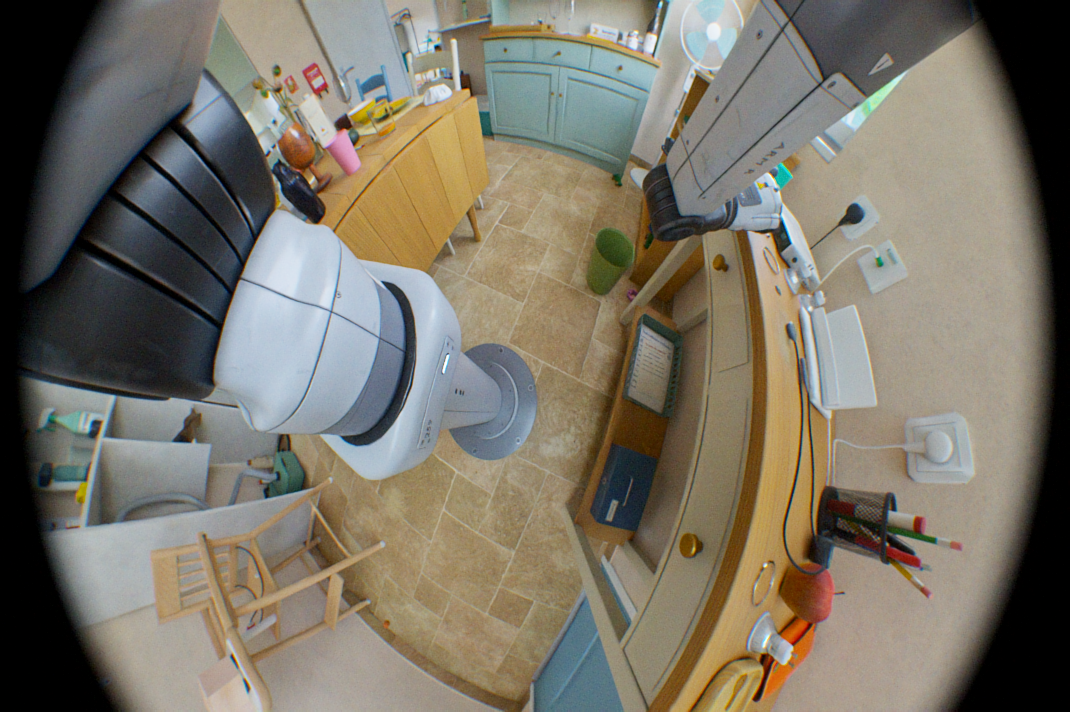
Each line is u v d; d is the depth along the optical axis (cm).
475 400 42.5
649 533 52.8
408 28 149.3
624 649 14.0
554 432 88.1
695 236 43.9
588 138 124.7
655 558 43.5
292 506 40.2
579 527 57.9
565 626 57.1
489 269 111.6
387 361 13.5
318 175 30.4
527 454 85.1
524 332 101.2
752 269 18.2
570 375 95.6
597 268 91.5
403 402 15.2
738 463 15.2
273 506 35.3
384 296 14.4
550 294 107.4
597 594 27.4
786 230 17.3
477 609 59.8
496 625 57.0
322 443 78.2
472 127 57.2
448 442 85.4
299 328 6.3
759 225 14.6
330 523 63.7
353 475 75.5
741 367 19.8
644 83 72.6
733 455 16.4
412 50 190.2
